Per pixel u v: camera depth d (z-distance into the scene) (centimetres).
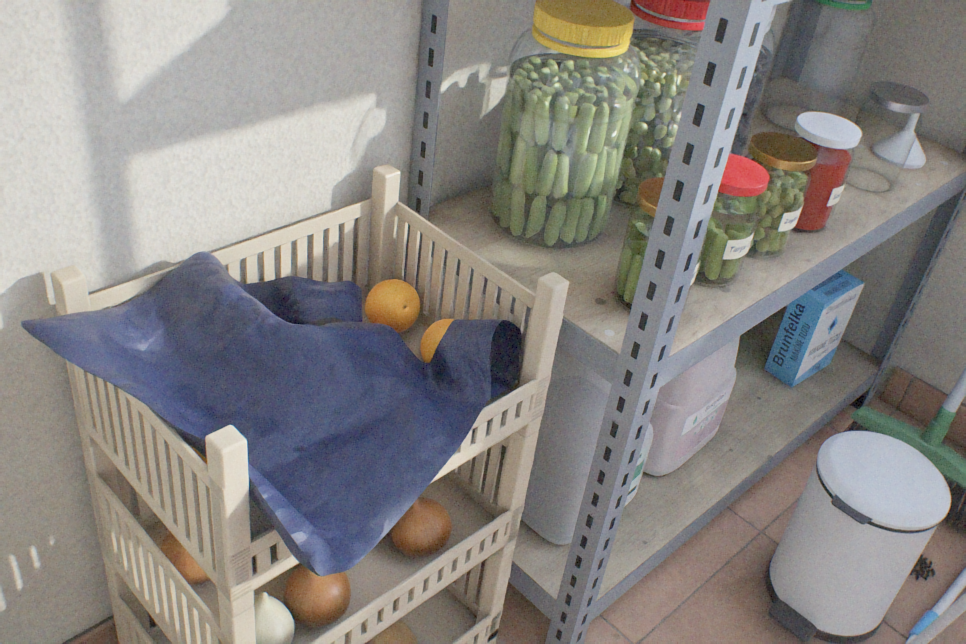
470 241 117.2
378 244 114.8
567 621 126.9
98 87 84.0
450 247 108.1
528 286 110.9
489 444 101.7
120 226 92.7
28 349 92.3
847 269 184.3
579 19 104.1
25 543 104.3
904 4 159.8
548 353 100.8
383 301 110.7
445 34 104.8
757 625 140.8
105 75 83.9
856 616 136.1
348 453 88.9
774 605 140.1
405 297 111.1
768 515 158.9
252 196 102.4
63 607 113.5
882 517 124.9
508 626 135.5
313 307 101.7
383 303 110.6
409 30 106.5
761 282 117.7
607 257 118.1
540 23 105.6
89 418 94.4
